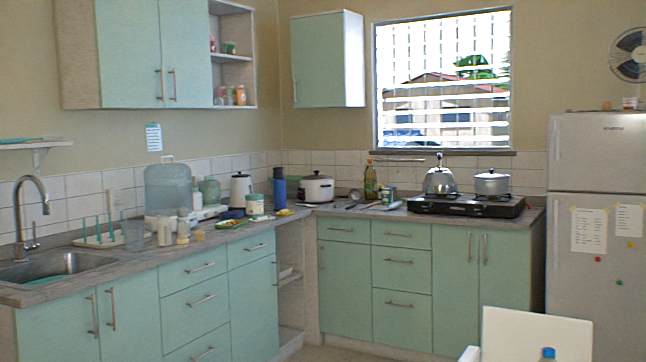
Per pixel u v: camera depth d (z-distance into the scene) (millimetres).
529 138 3204
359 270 3220
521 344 1607
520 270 2762
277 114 4006
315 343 3433
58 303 1897
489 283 2846
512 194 3277
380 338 3199
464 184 3421
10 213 2309
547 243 2648
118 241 2472
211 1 2987
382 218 3066
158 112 3005
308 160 3969
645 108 2598
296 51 3575
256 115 3784
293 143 4020
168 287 2344
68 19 2405
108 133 2724
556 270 2589
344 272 3272
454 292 2945
